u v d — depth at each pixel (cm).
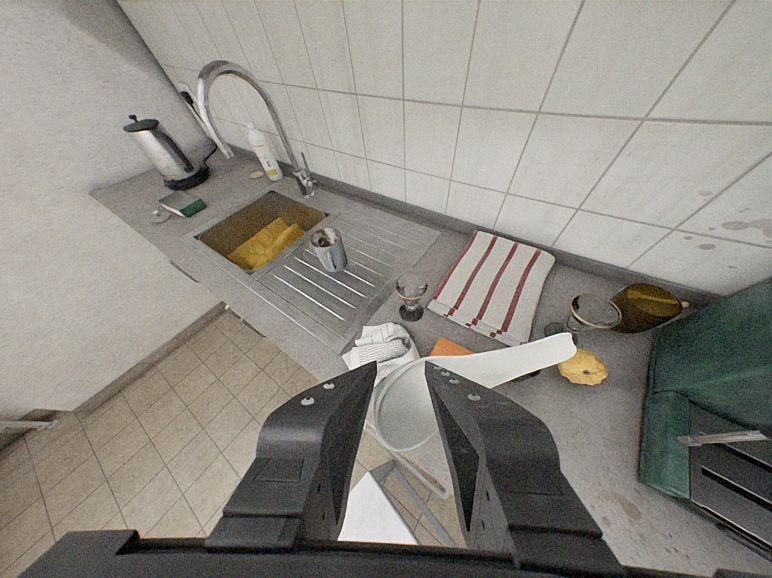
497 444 6.1
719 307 36.2
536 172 48.0
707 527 31.5
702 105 32.8
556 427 38.5
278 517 5.2
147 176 108.7
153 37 92.4
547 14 34.5
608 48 33.6
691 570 29.7
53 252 103.6
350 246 69.0
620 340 45.9
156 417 134.3
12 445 133.7
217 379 143.9
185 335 160.7
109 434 131.6
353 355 43.7
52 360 118.1
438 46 43.4
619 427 37.9
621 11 31.4
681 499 30.8
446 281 55.4
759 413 31.4
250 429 125.7
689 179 37.8
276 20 58.3
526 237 59.0
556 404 40.4
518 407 7.3
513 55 38.9
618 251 49.9
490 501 5.9
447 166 57.8
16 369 111.1
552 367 44.0
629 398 40.1
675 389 35.8
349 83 58.0
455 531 96.8
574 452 36.5
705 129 34.0
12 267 98.0
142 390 144.5
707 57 30.5
